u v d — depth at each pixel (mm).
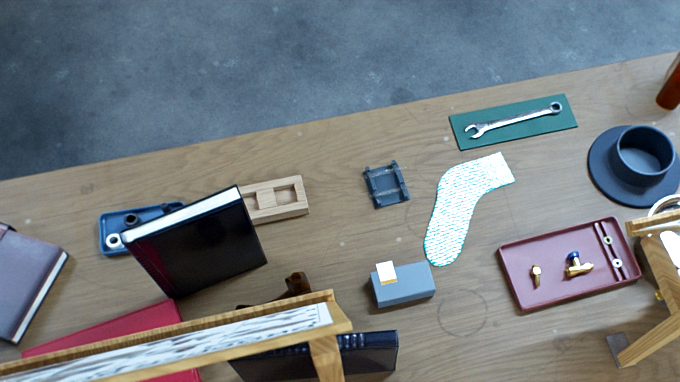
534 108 1141
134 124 2113
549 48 2302
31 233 1017
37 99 2131
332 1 2336
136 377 442
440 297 1009
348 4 2334
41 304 974
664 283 802
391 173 1082
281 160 1085
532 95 1156
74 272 997
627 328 1004
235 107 2154
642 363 985
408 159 1097
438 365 969
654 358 988
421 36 2296
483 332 991
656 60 1197
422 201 1069
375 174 1080
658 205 1021
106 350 743
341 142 1103
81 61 2193
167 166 1071
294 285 1005
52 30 2235
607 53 2306
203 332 712
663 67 1192
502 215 1066
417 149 1105
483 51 2284
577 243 1049
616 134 1119
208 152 1084
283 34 2272
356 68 2233
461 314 1000
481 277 1024
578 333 998
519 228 1059
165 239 819
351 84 2208
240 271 996
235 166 1077
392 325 989
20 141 2071
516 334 993
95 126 2103
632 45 2324
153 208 1034
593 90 1166
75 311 975
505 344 986
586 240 1052
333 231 1042
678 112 1157
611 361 984
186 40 2244
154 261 855
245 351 452
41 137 2080
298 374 915
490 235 1052
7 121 2096
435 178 1086
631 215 1077
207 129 2118
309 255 1025
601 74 1180
